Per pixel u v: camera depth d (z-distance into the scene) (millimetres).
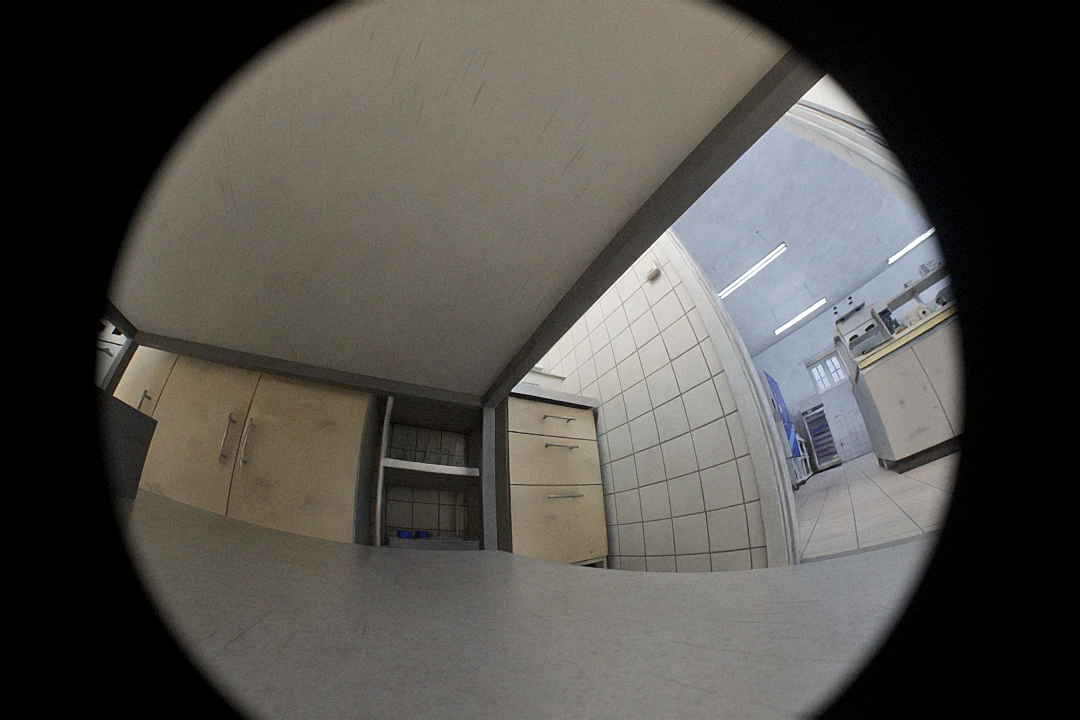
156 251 192
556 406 1291
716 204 2683
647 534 943
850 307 3572
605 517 1180
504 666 102
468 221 383
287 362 654
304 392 768
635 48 139
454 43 136
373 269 441
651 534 926
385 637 119
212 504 438
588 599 222
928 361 550
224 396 581
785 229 2718
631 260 419
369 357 701
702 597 157
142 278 212
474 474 944
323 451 734
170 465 377
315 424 752
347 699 51
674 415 963
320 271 413
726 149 213
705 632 102
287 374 656
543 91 202
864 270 2825
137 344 325
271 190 234
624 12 101
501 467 1112
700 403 865
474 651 119
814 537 615
